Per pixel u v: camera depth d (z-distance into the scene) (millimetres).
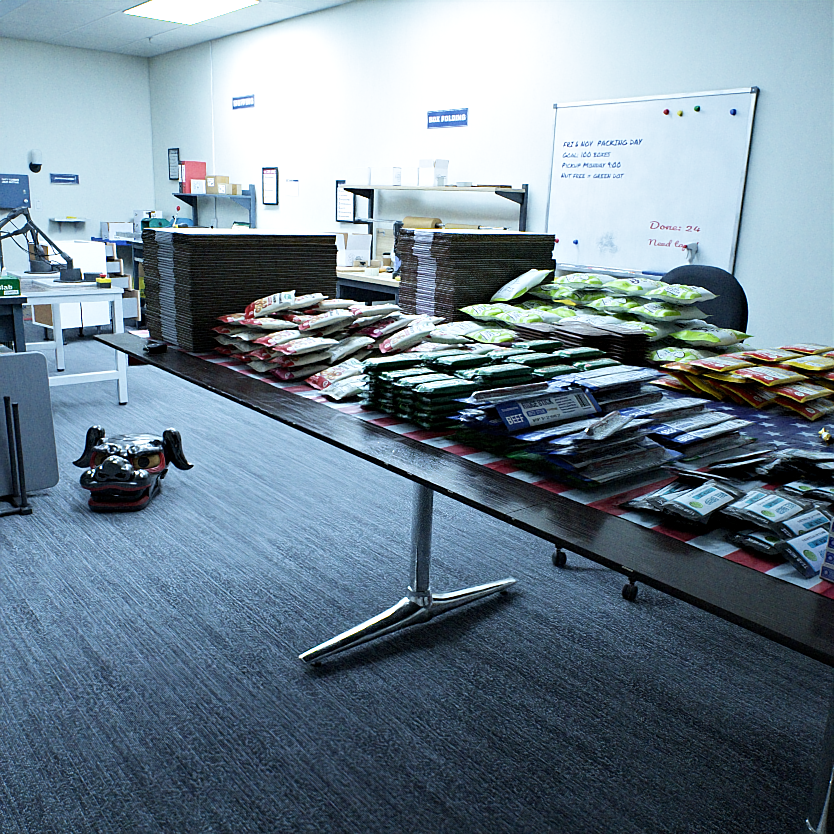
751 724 2185
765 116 3649
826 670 2458
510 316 2442
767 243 3721
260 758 1982
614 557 999
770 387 1766
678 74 3947
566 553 3218
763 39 3609
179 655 2409
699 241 3965
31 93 7983
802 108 3520
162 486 3784
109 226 8398
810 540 1015
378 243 5944
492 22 4822
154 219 8058
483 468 1316
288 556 3098
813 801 1627
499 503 1165
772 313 3748
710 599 900
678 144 3980
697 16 3832
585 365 1777
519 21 4663
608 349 2096
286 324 2065
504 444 1374
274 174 6922
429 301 2780
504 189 4626
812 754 2073
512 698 2260
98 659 2373
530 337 2195
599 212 4397
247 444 4467
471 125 5072
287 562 3047
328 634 2556
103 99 8415
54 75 8076
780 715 2229
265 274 2251
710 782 1957
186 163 7685
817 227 3540
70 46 8110
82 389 5551
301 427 1520
